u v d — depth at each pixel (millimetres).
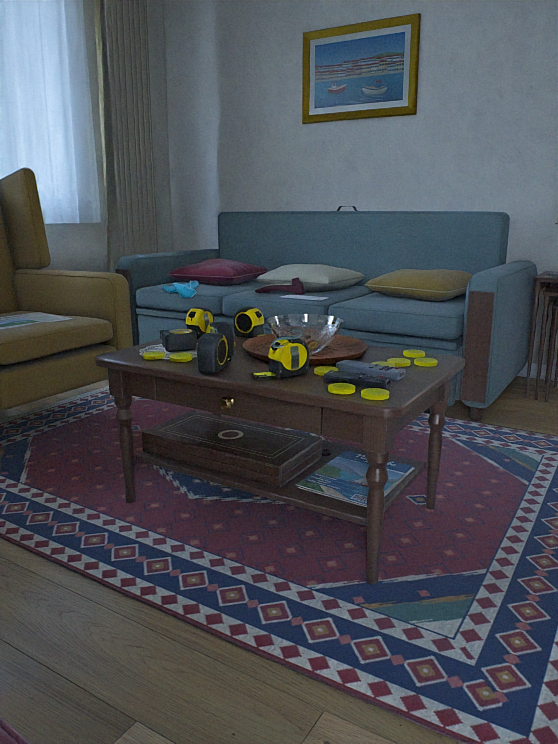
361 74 3296
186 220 4169
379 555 1369
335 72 3371
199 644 1197
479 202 3129
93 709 1033
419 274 2747
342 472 1623
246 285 3369
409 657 1148
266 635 1212
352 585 1378
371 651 1166
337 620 1257
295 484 1562
